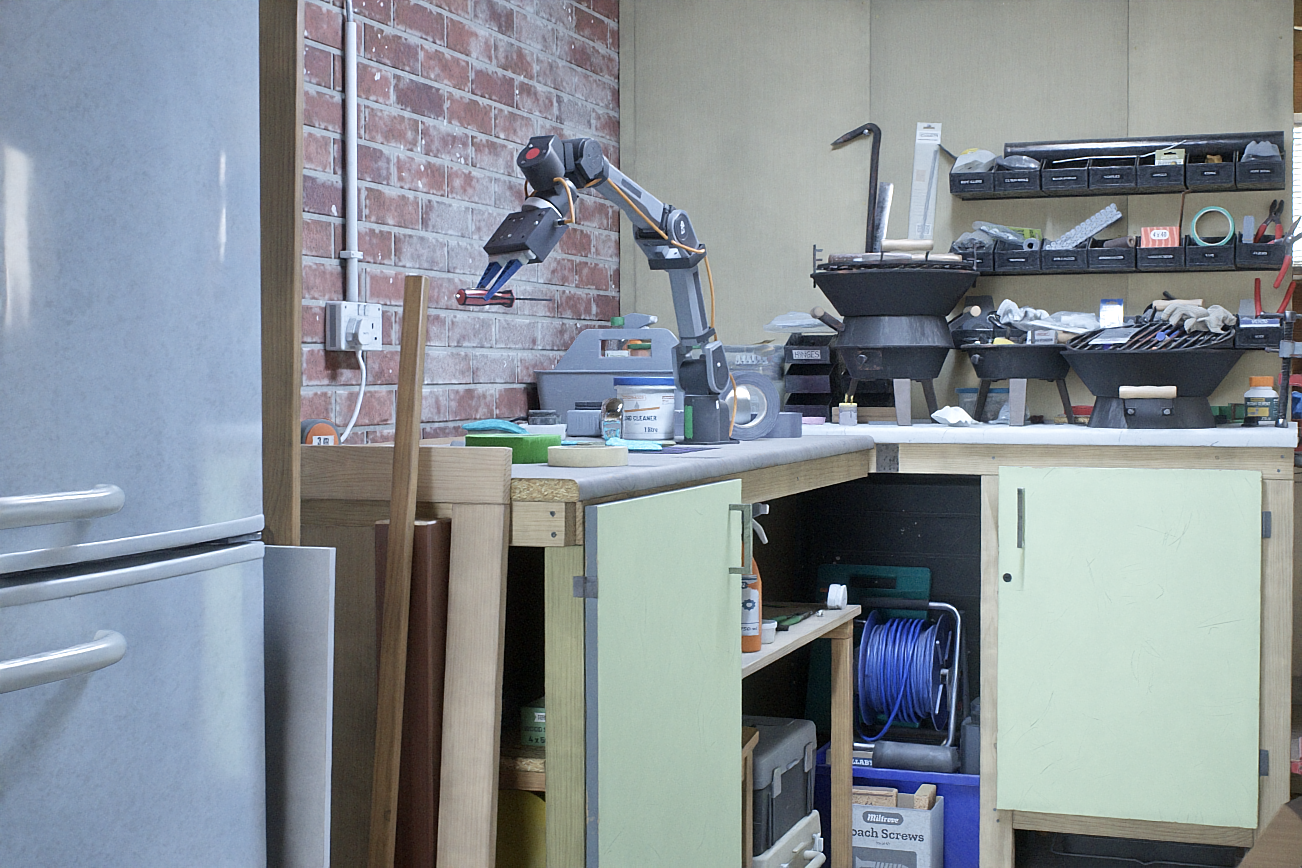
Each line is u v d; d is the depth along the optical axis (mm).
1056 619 3522
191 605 1642
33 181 1425
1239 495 3396
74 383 1473
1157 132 4023
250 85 1755
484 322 3747
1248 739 3404
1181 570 3437
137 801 1559
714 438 3161
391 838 2082
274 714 1861
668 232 3016
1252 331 3815
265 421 1931
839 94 4272
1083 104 4077
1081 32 4073
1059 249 3945
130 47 1540
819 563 4264
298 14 1922
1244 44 3952
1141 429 3457
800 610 3566
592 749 2199
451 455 2181
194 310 1645
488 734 2133
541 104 4017
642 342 4464
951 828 3725
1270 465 3394
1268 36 3934
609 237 4418
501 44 3815
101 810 1510
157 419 1585
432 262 3519
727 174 4374
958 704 3866
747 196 4358
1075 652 3511
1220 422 3763
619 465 2430
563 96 4144
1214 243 3975
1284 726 3399
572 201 2791
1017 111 4128
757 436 3341
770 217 4340
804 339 4117
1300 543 5662
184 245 1626
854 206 4268
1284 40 3923
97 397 1502
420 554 2131
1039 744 3541
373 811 2086
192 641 1644
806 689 4250
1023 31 4118
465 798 2136
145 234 1565
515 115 3883
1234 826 3417
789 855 3325
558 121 4111
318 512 2273
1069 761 3522
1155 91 4021
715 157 4383
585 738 2205
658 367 3931
